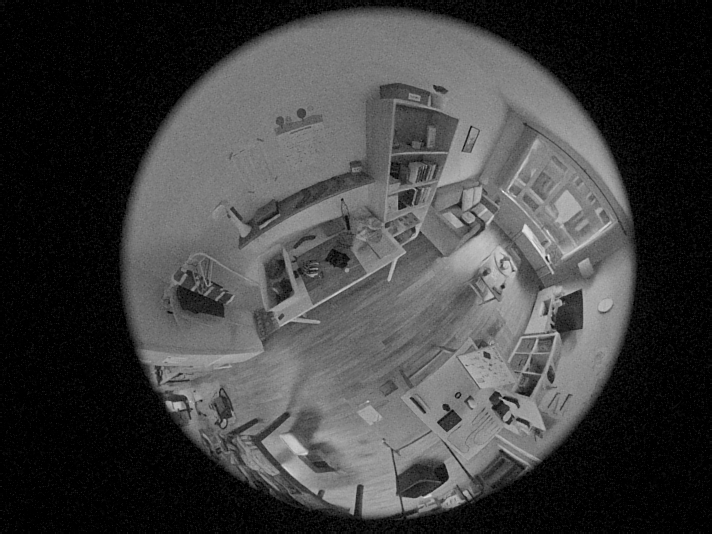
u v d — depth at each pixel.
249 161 0.404
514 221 2.040
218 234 0.528
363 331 1.483
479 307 1.612
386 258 1.046
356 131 0.641
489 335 1.395
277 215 0.651
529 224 1.741
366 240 1.107
